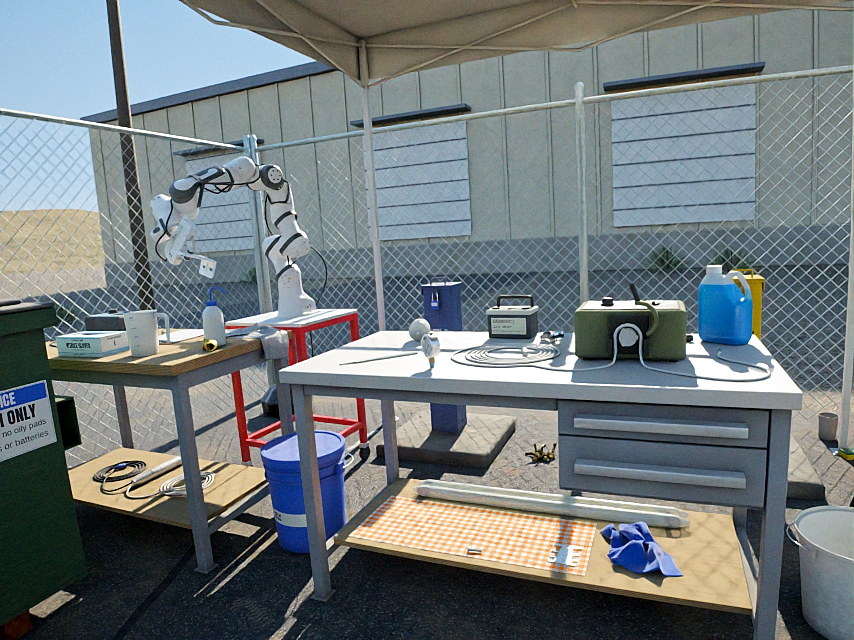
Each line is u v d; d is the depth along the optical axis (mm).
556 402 1351
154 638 1590
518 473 2592
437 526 1825
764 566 1219
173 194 2157
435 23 2986
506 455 2813
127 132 3024
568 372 1386
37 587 1630
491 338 1899
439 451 2763
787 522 1993
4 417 1553
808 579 1441
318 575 1735
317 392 1622
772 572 1214
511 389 1342
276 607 1716
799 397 1104
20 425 1595
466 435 2935
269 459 1965
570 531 1741
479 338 1912
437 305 2839
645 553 1549
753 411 1178
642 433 1278
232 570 1930
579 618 1583
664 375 1301
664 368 1364
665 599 1400
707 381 1228
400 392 1514
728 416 1199
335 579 1850
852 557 1544
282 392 2340
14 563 1569
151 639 1586
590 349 1475
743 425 1175
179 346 2124
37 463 1641
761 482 1194
